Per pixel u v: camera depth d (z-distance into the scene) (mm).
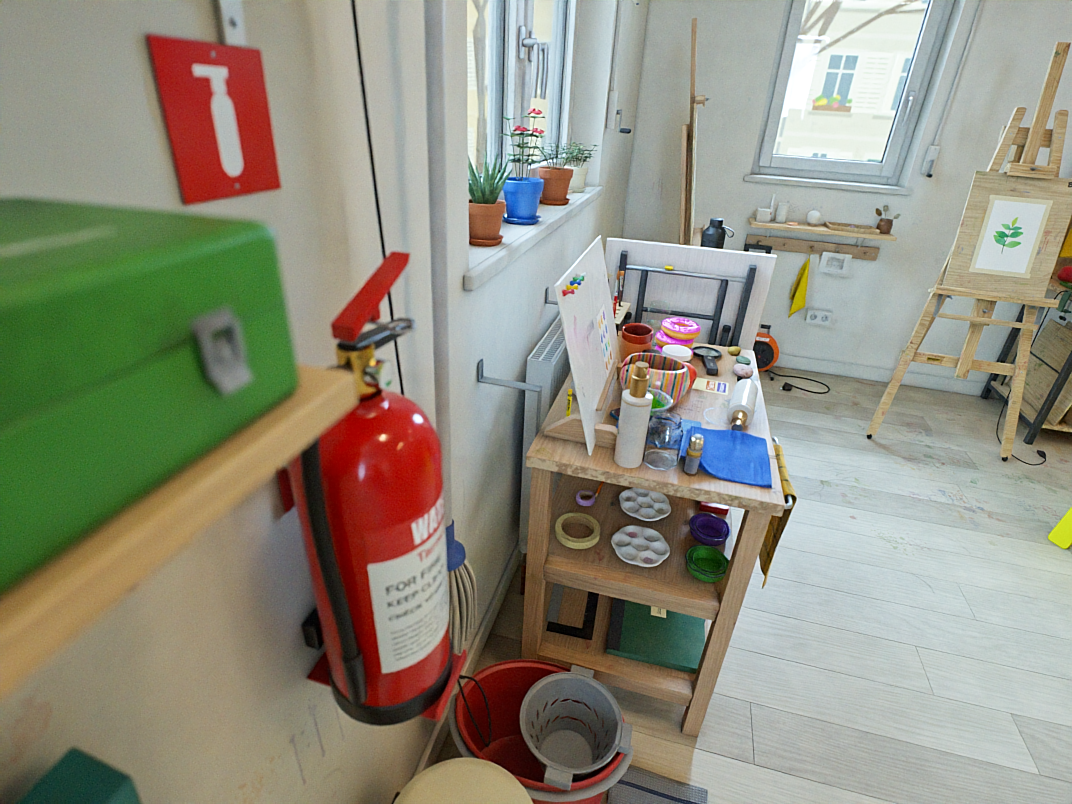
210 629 507
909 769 1282
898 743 1337
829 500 2208
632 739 1326
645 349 1417
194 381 212
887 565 1891
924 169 2724
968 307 2973
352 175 604
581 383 1040
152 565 194
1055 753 1322
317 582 549
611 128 2120
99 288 170
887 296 3061
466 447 1144
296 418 261
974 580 1841
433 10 595
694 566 1197
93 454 177
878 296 3074
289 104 493
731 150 2954
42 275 158
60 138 317
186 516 205
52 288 157
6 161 293
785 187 2962
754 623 1651
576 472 1066
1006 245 2290
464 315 1007
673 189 3120
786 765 1283
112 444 183
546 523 1159
